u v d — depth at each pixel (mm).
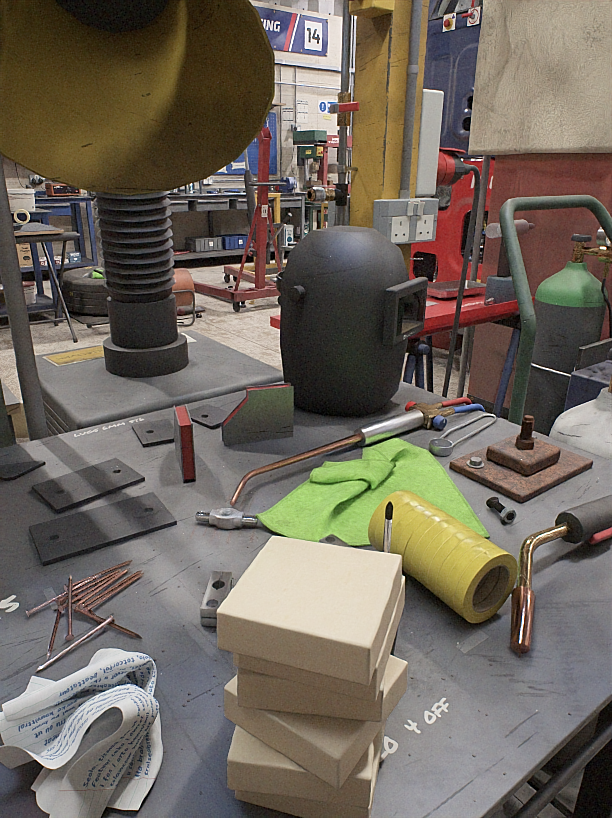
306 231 8827
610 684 497
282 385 921
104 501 760
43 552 649
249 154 8346
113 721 392
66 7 640
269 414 915
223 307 5667
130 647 531
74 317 5216
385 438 932
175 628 553
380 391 998
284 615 335
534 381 1832
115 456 876
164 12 665
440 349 4425
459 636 546
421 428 978
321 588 358
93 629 538
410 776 421
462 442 929
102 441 923
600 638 545
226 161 677
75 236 4285
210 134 678
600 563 648
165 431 945
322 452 861
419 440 935
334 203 1307
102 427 972
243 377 1326
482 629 555
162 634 546
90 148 679
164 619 564
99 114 679
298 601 347
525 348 1065
